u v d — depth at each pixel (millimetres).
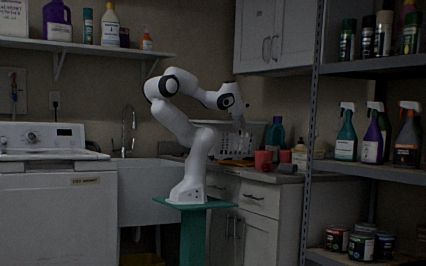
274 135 2991
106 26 2909
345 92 2706
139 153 3376
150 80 2373
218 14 3497
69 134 2950
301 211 2409
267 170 2580
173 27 3351
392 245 2201
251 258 2576
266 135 3052
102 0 3098
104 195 2502
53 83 3035
